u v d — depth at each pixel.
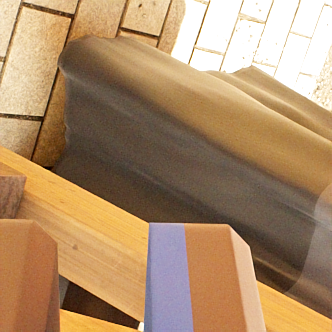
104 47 1.722
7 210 0.637
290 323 0.577
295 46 2.823
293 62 2.855
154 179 1.720
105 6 1.987
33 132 1.959
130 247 0.610
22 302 0.065
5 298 0.065
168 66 1.765
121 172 1.802
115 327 0.519
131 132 1.716
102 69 1.673
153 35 2.184
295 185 1.526
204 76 1.768
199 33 2.344
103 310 0.670
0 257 0.069
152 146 1.692
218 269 0.072
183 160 1.659
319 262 1.608
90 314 0.676
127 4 2.053
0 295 0.065
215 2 2.344
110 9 2.006
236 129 1.603
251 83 2.243
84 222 0.626
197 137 1.593
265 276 1.641
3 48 1.783
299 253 1.624
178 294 0.068
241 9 2.468
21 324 0.063
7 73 1.818
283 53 2.777
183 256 0.073
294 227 1.603
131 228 0.652
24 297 0.066
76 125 1.794
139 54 1.765
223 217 1.673
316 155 1.590
